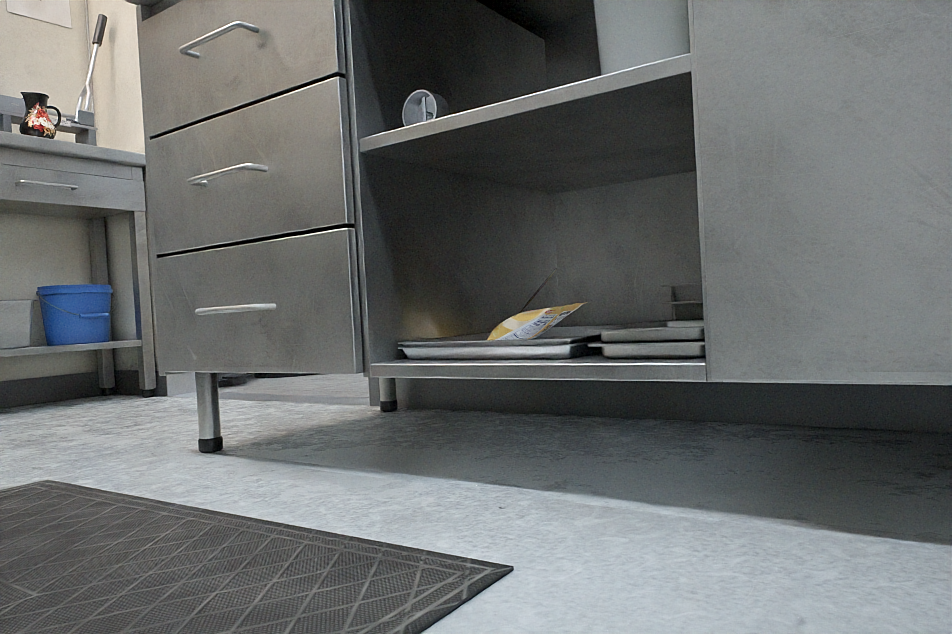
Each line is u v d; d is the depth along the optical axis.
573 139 1.011
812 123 0.650
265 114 1.095
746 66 0.681
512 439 1.267
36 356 2.414
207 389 1.301
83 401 2.392
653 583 0.590
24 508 0.947
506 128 0.928
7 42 2.376
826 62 0.641
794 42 0.655
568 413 1.507
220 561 0.692
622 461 1.044
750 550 0.653
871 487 0.836
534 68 1.450
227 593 0.608
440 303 1.160
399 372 0.985
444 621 0.540
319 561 0.677
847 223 0.637
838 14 0.633
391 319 1.059
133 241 2.391
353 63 1.012
